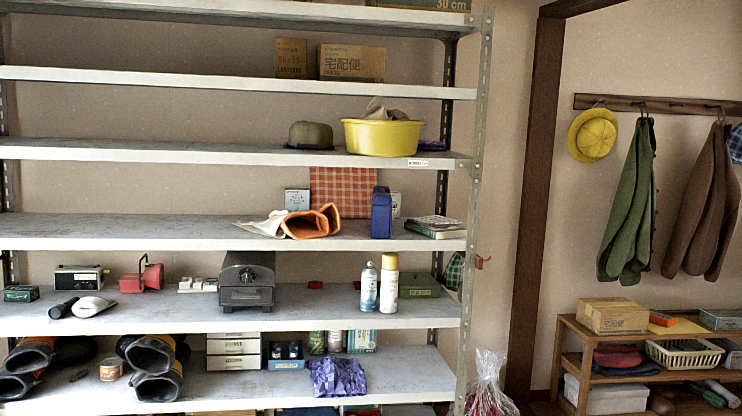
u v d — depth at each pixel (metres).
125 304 2.171
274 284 2.107
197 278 2.500
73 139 2.198
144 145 2.067
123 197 2.392
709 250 2.677
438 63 2.496
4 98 2.210
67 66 2.271
